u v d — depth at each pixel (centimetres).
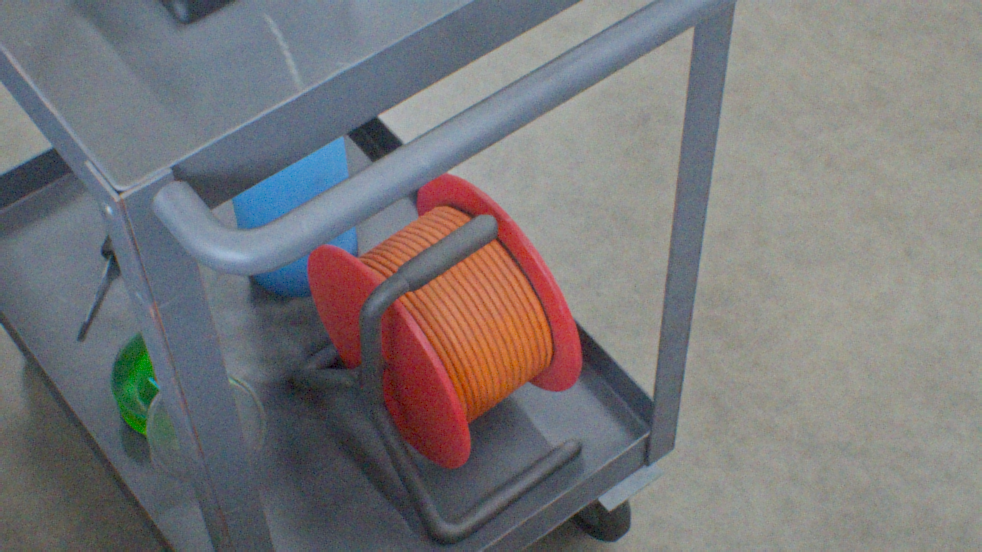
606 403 166.3
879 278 195.7
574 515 175.1
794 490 179.1
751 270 196.6
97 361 169.9
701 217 133.7
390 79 96.6
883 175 205.0
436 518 154.3
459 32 97.9
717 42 116.9
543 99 93.8
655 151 207.7
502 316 147.0
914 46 217.9
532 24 102.0
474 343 145.7
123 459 163.1
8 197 181.2
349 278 146.7
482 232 137.9
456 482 161.2
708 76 119.3
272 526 158.6
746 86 214.0
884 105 211.8
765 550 175.0
